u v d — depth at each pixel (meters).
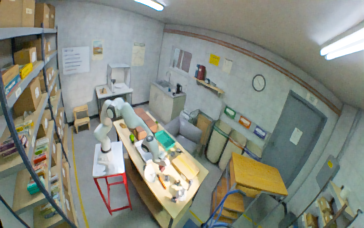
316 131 1.409
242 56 2.197
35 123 0.415
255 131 2.218
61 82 1.482
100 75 2.343
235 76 2.381
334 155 0.892
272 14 0.767
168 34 3.413
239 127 2.510
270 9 0.719
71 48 1.469
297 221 1.190
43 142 0.591
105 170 0.915
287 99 1.730
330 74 0.748
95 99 2.417
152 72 3.838
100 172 0.870
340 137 0.835
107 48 2.252
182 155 1.405
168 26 3.357
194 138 2.416
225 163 2.392
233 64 2.359
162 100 3.225
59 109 1.383
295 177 1.710
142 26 2.823
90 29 1.704
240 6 0.970
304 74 1.424
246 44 2.088
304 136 1.618
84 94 2.099
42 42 0.516
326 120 1.184
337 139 0.906
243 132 2.463
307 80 1.399
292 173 1.837
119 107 0.790
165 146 1.530
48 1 0.640
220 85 2.650
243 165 1.447
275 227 1.476
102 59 2.241
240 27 1.570
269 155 2.200
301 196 1.438
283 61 1.669
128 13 2.317
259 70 2.024
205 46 2.705
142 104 3.973
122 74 2.860
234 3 0.970
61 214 0.478
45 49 0.706
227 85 2.539
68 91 1.694
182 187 1.023
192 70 3.080
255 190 1.181
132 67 3.107
